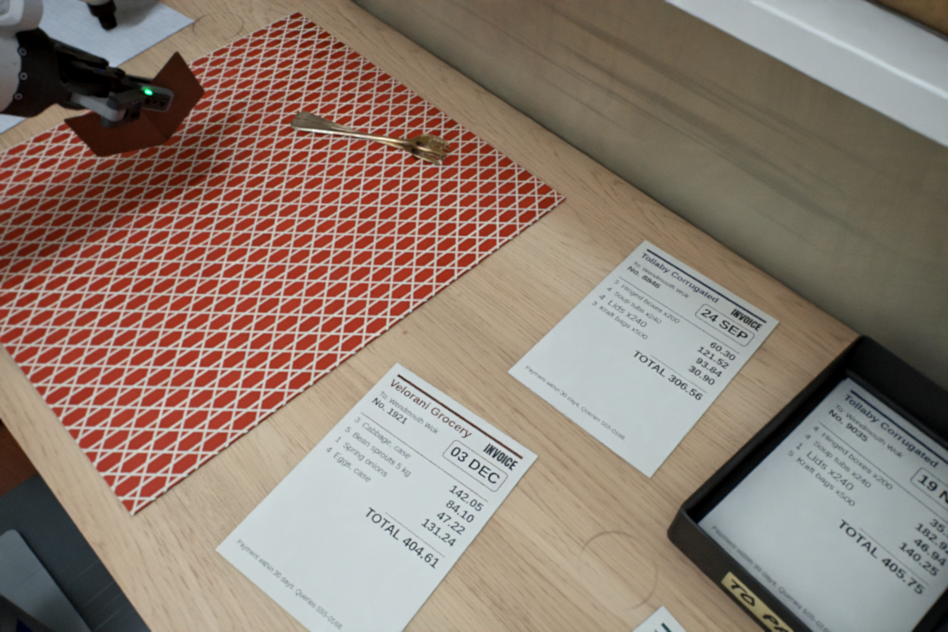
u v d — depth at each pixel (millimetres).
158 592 576
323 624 563
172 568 587
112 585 1015
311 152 855
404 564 590
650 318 731
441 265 763
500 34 862
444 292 746
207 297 735
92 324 715
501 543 603
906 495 623
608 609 575
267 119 886
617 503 624
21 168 832
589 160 859
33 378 680
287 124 881
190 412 663
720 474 593
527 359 701
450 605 574
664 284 755
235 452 644
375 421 661
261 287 743
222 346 703
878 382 679
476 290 749
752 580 540
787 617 530
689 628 568
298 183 826
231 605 572
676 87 726
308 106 901
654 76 738
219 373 686
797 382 694
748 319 732
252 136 869
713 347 712
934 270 639
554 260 773
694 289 752
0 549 1030
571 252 779
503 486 629
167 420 658
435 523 609
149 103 738
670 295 747
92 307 726
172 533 603
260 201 810
